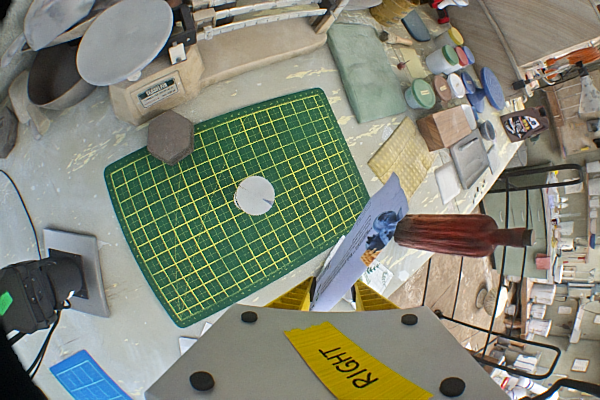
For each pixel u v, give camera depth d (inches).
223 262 12.29
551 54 21.81
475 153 28.59
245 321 2.44
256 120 14.57
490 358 47.43
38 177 5.03
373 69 20.20
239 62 13.57
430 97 21.90
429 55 25.26
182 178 11.69
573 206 69.95
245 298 12.67
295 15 12.55
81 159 7.77
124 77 6.01
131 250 9.22
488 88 26.17
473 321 85.21
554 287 81.45
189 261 11.18
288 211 14.96
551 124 69.77
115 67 5.67
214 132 13.03
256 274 13.22
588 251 59.64
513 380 51.87
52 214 5.75
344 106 18.50
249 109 14.39
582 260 68.19
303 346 2.07
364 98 19.01
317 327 2.52
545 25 20.00
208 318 11.11
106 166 8.95
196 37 8.99
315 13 13.41
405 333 2.36
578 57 18.44
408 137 21.64
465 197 25.95
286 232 14.69
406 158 21.27
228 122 13.57
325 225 16.18
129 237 9.29
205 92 12.99
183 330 9.99
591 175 59.16
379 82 20.31
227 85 13.83
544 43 21.63
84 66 4.61
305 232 15.36
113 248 8.58
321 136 16.93
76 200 7.30
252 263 13.22
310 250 15.34
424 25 26.77
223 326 2.22
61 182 6.56
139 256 9.45
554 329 85.13
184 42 8.69
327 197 16.55
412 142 22.00
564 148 65.35
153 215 10.40
